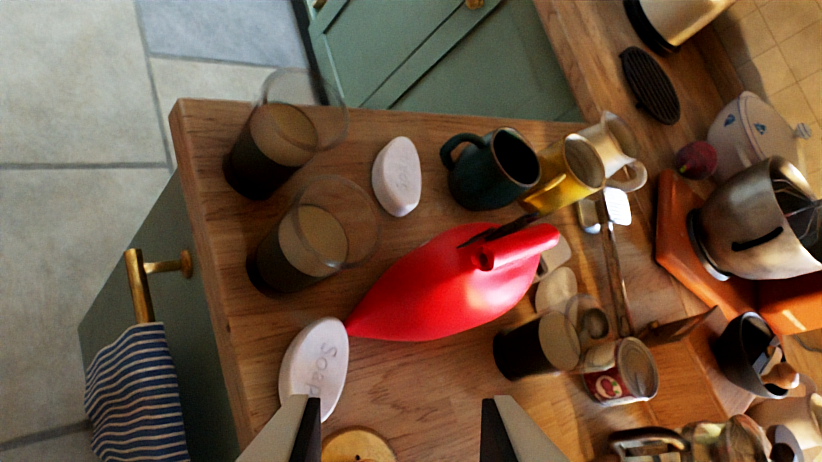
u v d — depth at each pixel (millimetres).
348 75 1660
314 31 1766
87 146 1387
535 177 679
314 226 489
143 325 548
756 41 1356
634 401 766
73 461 1138
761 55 1350
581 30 1099
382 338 540
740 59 1385
